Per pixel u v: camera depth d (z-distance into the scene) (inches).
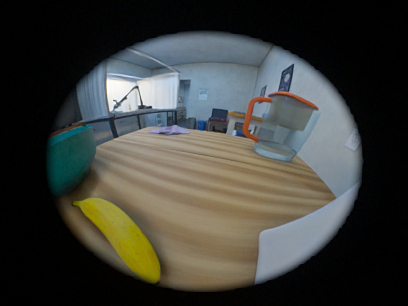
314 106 5.17
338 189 7.19
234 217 4.42
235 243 3.07
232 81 78.64
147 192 5.32
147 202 4.69
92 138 4.80
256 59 43.36
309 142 16.95
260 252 2.35
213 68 70.73
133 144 11.45
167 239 3.05
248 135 11.31
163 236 3.15
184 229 3.65
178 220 4.05
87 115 24.80
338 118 7.39
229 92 89.32
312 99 13.26
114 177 5.84
